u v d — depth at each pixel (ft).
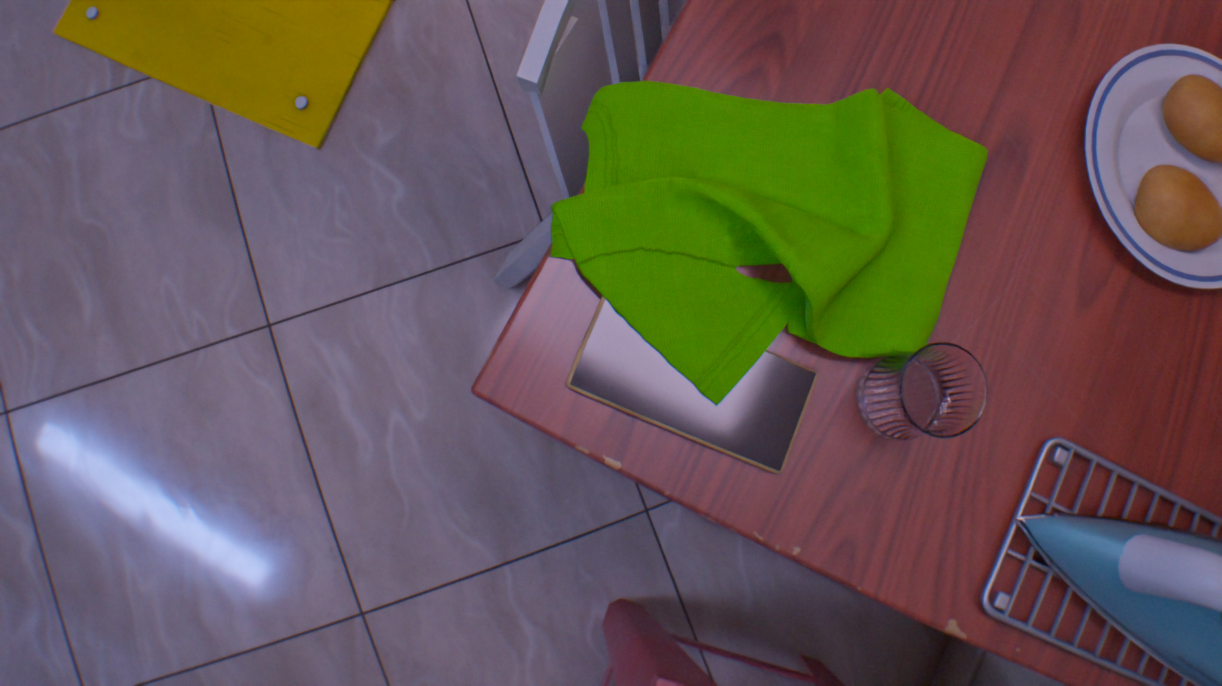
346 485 4.316
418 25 4.974
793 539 2.191
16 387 4.176
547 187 4.844
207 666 3.984
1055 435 2.347
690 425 2.199
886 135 2.467
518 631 4.250
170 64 4.679
